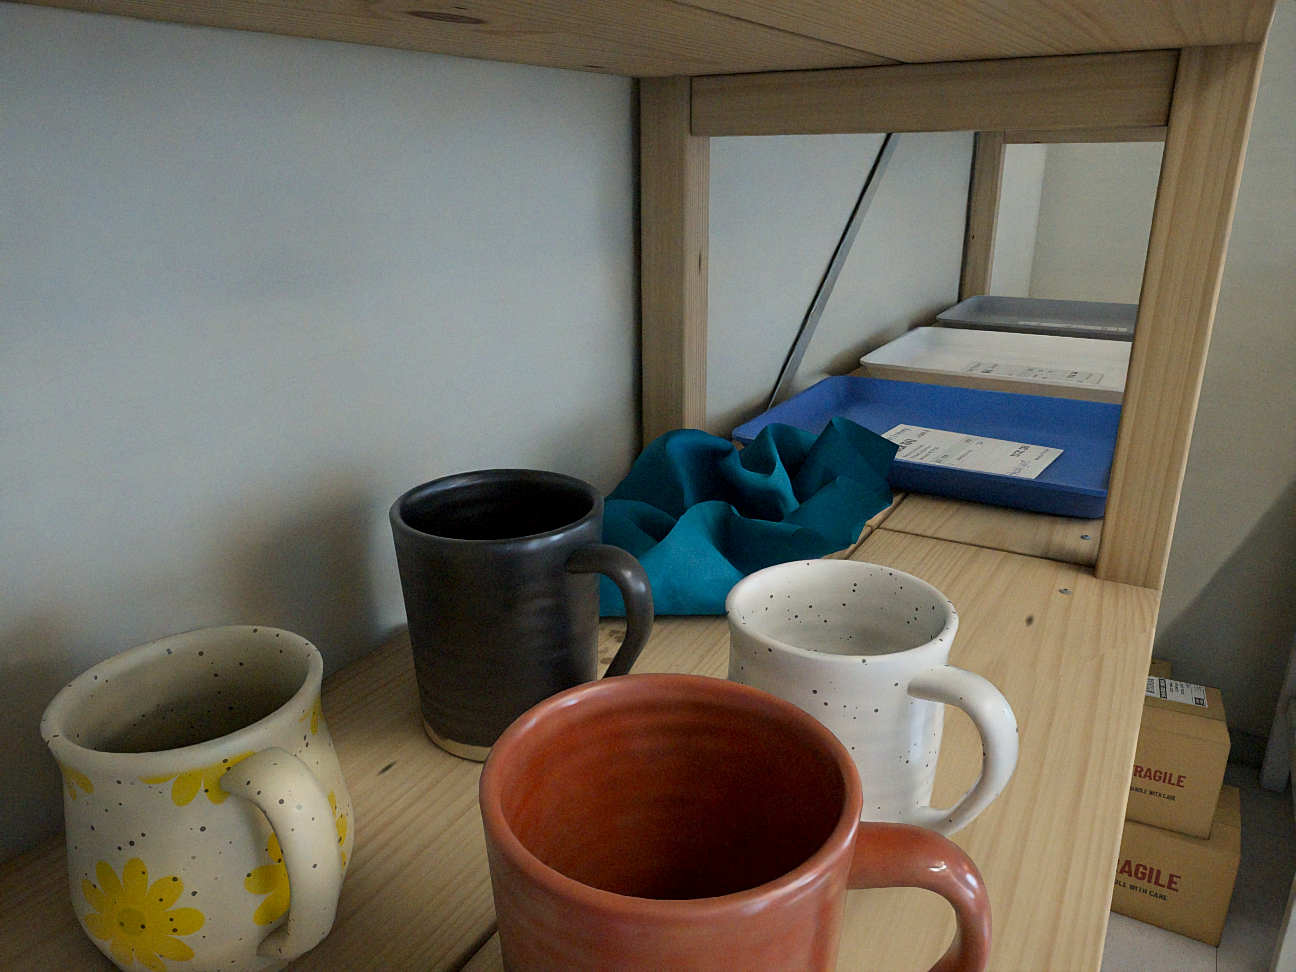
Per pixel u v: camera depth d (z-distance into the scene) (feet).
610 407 2.300
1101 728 1.428
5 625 1.161
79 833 0.918
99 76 1.152
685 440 1.955
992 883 1.128
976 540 2.126
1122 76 1.670
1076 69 1.702
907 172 4.108
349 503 1.617
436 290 1.716
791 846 0.867
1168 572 7.491
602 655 1.653
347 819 1.057
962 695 1.005
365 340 1.589
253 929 0.946
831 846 0.678
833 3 1.099
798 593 1.266
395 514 1.320
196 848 0.906
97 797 0.892
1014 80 1.757
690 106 2.098
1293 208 6.418
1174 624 7.581
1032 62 1.734
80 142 1.146
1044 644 1.674
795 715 0.841
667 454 1.926
